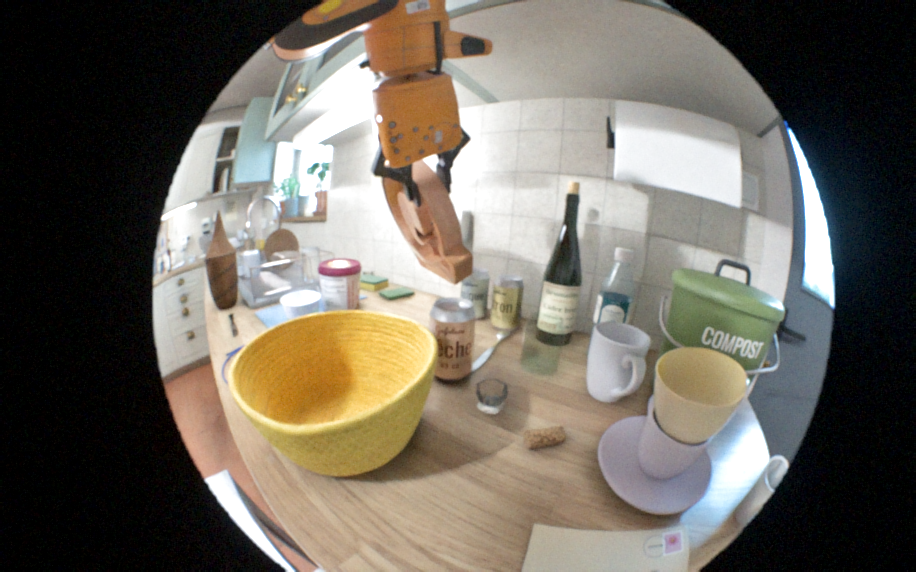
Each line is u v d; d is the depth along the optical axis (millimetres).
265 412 187
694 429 149
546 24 217
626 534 142
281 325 253
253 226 1818
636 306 509
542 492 201
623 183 462
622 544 133
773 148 238
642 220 463
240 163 1035
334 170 903
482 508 182
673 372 220
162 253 731
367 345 330
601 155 467
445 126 258
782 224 287
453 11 196
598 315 429
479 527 163
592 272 540
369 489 181
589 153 478
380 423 169
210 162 992
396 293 707
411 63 163
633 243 483
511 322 543
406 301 686
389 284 831
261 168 1218
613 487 182
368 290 750
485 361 433
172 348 790
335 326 313
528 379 390
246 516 139
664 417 176
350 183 861
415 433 264
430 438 260
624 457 227
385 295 687
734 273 384
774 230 305
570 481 213
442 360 349
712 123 250
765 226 318
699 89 245
